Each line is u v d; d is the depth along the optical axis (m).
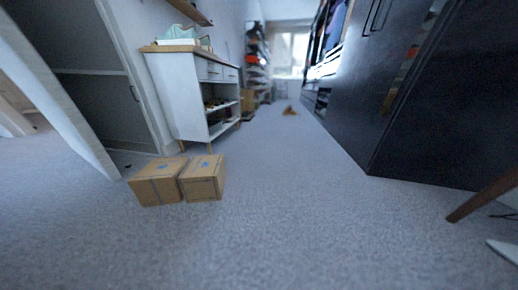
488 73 0.540
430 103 0.610
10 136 1.291
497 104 0.573
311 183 0.751
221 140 1.293
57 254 0.453
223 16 1.596
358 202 0.640
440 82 0.574
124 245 0.465
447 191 0.735
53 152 1.049
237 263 0.417
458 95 0.581
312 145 1.223
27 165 0.899
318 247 0.461
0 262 0.448
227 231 0.502
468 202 0.523
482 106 0.583
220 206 0.602
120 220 0.545
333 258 0.435
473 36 0.507
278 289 0.369
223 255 0.435
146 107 0.832
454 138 0.651
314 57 3.201
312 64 3.271
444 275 0.419
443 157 0.696
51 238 0.497
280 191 0.690
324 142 1.293
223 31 1.624
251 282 0.380
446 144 0.668
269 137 1.387
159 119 0.884
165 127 0.935
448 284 0.403
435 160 0.710
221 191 0.643
